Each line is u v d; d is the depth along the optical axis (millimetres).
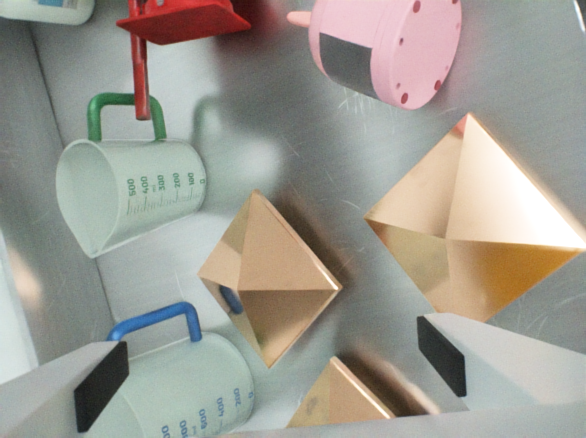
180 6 492
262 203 536
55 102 732
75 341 683
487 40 429
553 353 105
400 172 482
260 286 520
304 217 543
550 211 396
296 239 522
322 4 408
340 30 398
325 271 511
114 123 675
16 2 596
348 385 507
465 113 445
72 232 715
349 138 505
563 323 426
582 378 90
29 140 703
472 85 440
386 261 501
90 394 115
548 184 419
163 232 653
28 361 660
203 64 586
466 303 429
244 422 622
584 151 403
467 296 426
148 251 672
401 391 510
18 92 708
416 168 446
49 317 668
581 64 397
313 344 557
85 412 112
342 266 526
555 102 409
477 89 438
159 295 671
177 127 619
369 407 498
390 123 481
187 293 645
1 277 661
